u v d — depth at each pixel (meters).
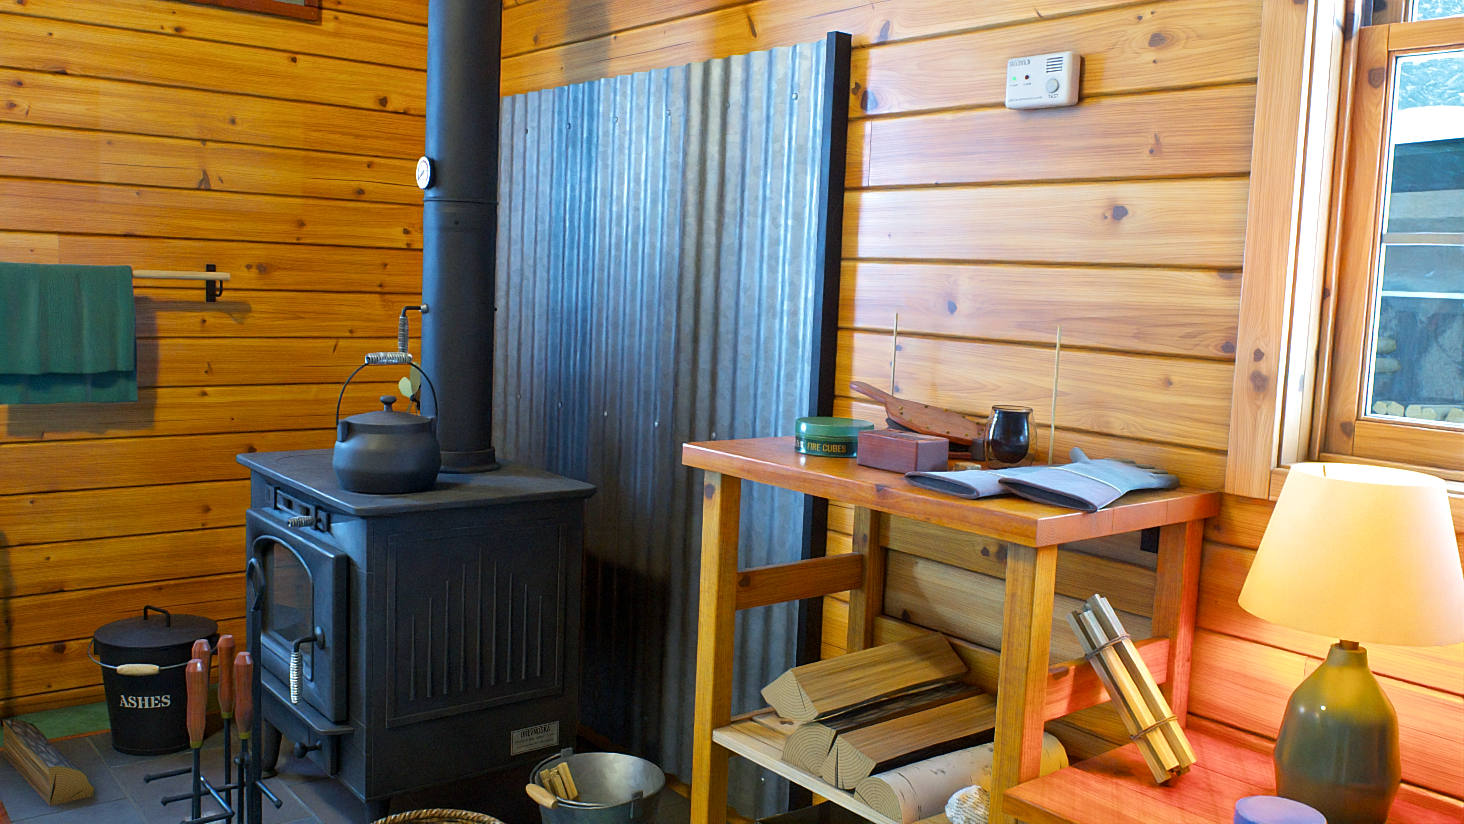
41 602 3.052
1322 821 1.286
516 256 3.195
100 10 2.992
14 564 3.004
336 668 2.256
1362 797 1.388
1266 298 1.650
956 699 1.987
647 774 2.358
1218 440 1.733
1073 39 1.897
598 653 2.937
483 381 2.585
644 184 2.750
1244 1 1.678
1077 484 1.580
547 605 2.452
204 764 2.795
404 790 2.293
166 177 3.135
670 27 2.701
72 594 3.097
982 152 2.043
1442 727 1.508
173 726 2.837
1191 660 1.776
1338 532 1.352
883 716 1.869
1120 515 1.565
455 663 2.334
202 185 3.193
